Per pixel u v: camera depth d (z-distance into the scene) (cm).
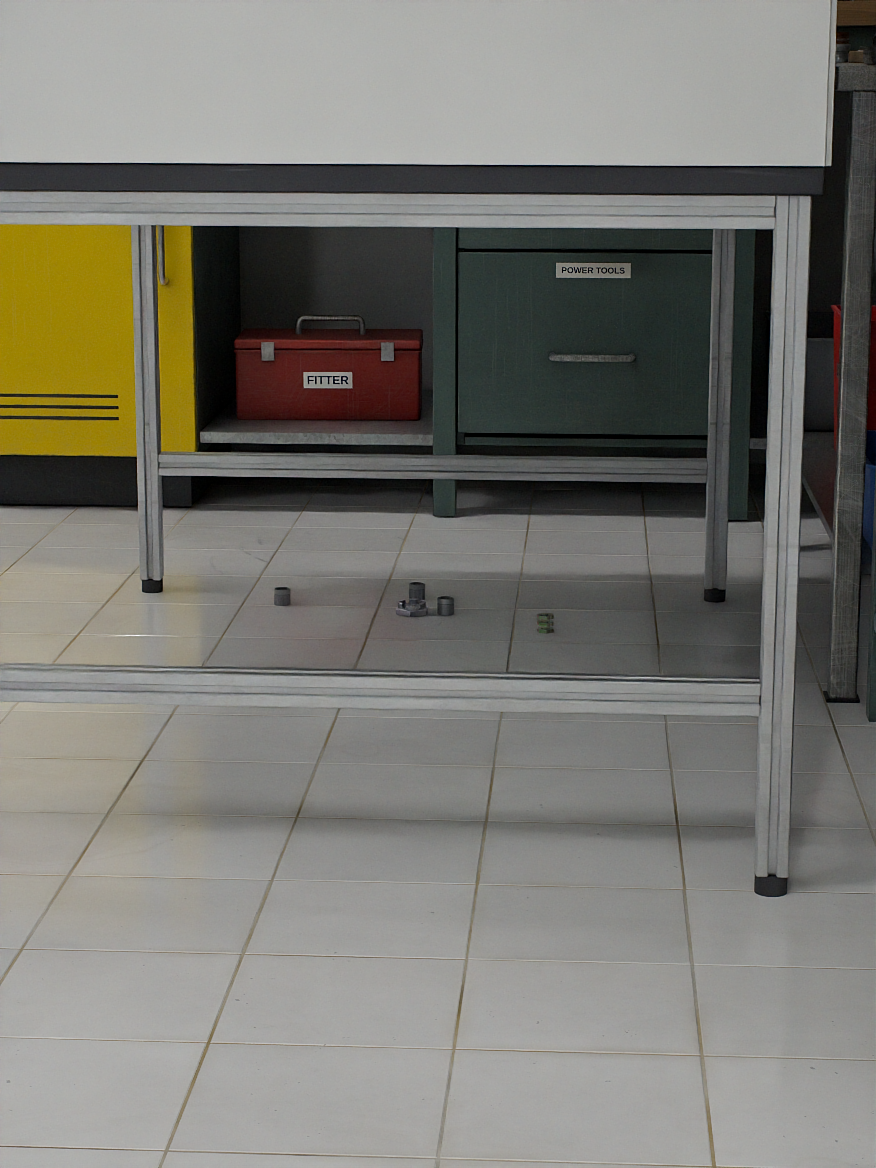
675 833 260.7
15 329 435.2
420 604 360.6
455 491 436.3
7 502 447.6
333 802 271.3
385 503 451.5
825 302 488.2
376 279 492.7
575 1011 212.2
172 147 227.9
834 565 310.0
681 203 227.4
